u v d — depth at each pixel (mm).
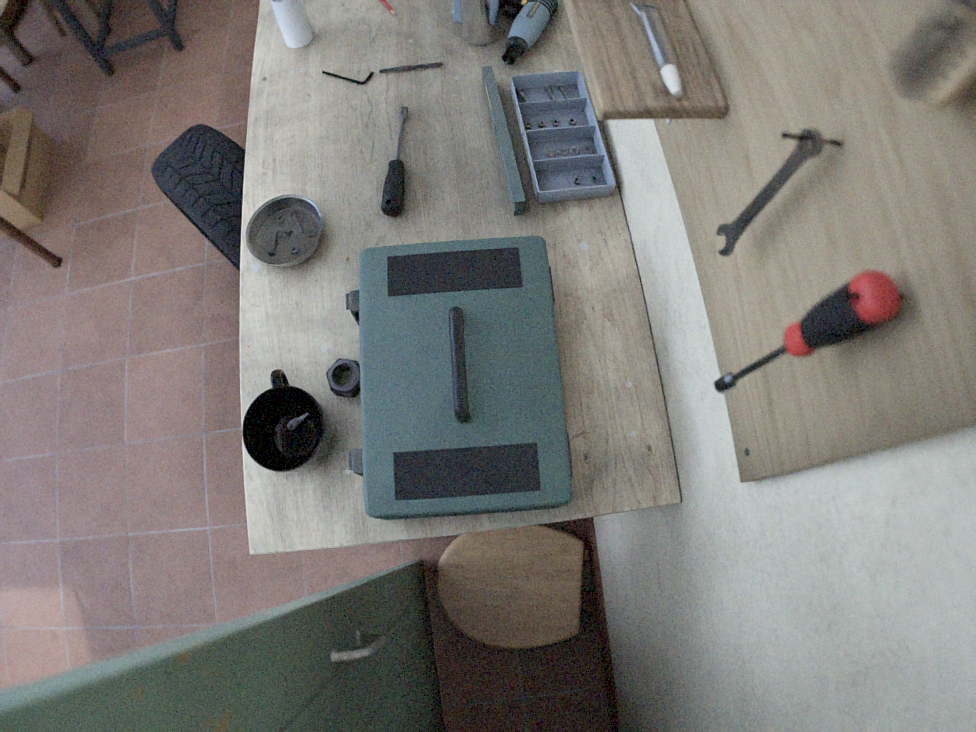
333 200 925
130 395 1759
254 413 783
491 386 744
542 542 1623
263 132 955
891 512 369
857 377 376
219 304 1821
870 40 284
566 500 718
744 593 642
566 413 858
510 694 1597
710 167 558
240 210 1275
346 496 832
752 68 432
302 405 833
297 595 1646
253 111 965
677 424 827
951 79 206
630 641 1257
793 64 373
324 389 862
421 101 967
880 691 381
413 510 714
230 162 1259
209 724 316
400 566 1300
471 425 735
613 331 883
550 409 739
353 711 654
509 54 942
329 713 561
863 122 315
